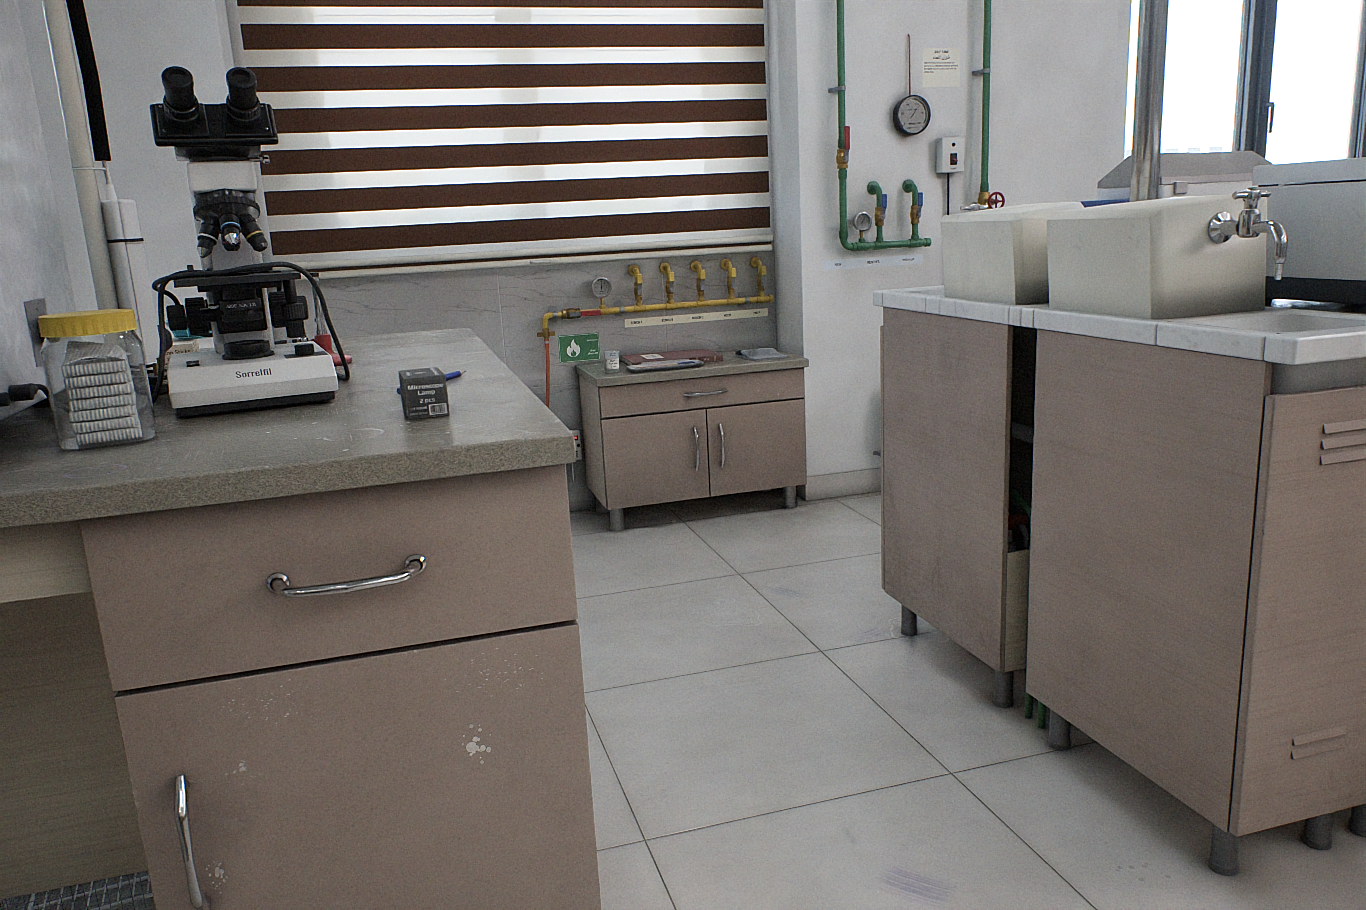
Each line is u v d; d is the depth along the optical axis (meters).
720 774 1.953
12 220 1.168
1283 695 1.480
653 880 1.650
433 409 1.108
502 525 1.015
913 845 1.705
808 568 3.057
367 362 1.618
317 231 3.289
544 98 3.402
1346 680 1.510
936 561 2.292
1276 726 1.489
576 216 3.511
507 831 1.087
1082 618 1.808
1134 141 1.871
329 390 1.232
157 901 0.996
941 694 2.226
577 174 3.483
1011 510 2.449
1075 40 3.697
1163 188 2.147
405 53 3.254
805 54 3.427
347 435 1.033
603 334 3.697
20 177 1.211
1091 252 1.694
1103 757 1.942
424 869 1.069
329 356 1.253
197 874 0.974
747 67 3.573
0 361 1.082
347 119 3.246
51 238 1.299
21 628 1.380
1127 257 1.615
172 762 0.972
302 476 0.922
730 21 3.523
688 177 3.594
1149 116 1.843
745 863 1.681
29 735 1.411
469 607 1.023
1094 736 1.813
